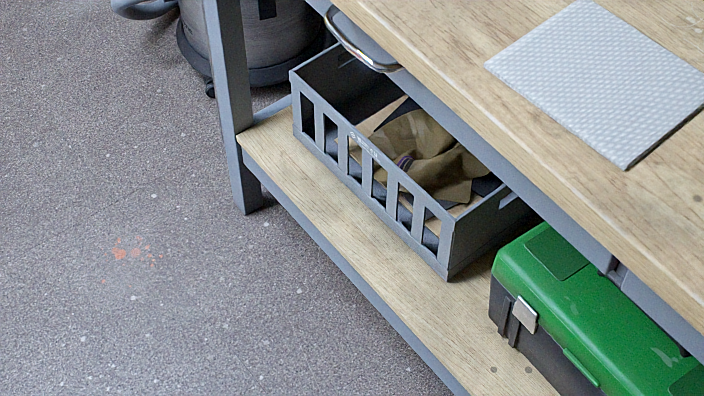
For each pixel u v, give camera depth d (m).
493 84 1.000
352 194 1.739
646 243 0.887
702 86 0.993
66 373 1.804
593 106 0.977
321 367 1.814
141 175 2.074
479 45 1.033
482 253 1.650
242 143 1.809
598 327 1.379
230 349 1.835
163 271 1.934
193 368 1.811
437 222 1.686
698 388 1.323
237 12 1.613
